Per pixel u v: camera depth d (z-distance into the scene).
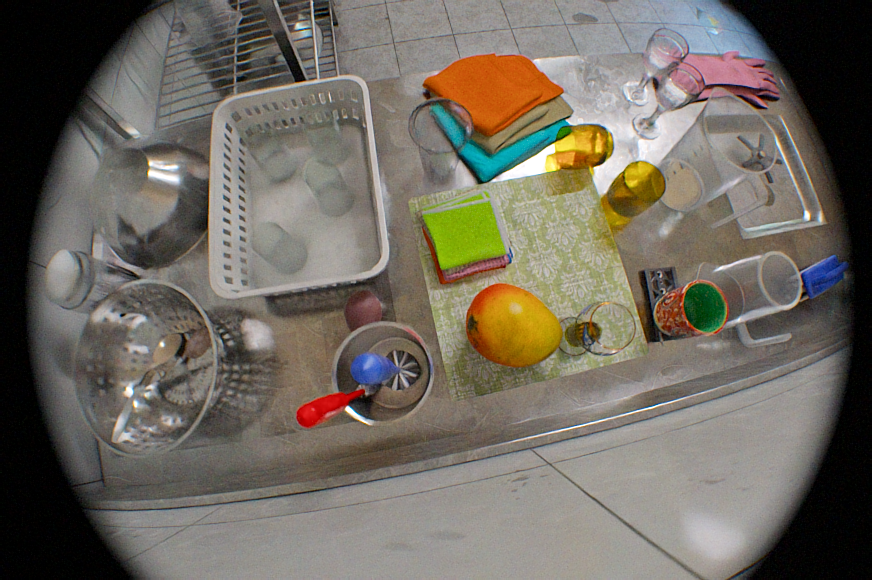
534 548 0.210
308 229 0.627
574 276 0.618
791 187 0.701
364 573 0.216
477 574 0.193
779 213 0.687
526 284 0.614
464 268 0.596
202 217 0.611
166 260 0.606
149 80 0.913
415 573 0.206
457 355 0.589
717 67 0.694
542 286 0.613
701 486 0.230
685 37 1.732
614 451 0.362
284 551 0.265
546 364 0.588
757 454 0.249
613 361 0.590
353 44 1.668
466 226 0.599
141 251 0.572
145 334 0.565
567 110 0.678
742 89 0.698
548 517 0.248
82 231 0.647
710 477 0.239
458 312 0.603
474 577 0.190
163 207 0.550
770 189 0.696
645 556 0.171
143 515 0.399
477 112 0.648
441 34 1.686
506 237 0.597
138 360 0.562
